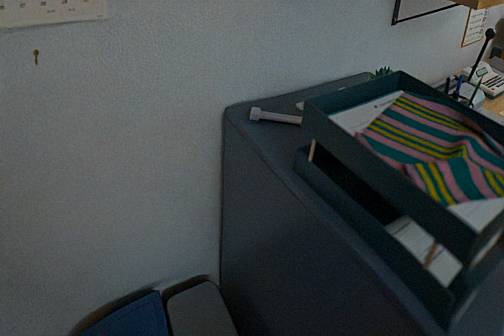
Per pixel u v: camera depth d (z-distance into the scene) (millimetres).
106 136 703
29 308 714
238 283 883
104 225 757
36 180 639
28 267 682
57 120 636
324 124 537
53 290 733
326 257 505
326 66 976
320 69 967
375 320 410
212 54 782
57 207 680
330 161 644
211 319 814
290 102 861
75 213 707
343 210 499
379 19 1039
